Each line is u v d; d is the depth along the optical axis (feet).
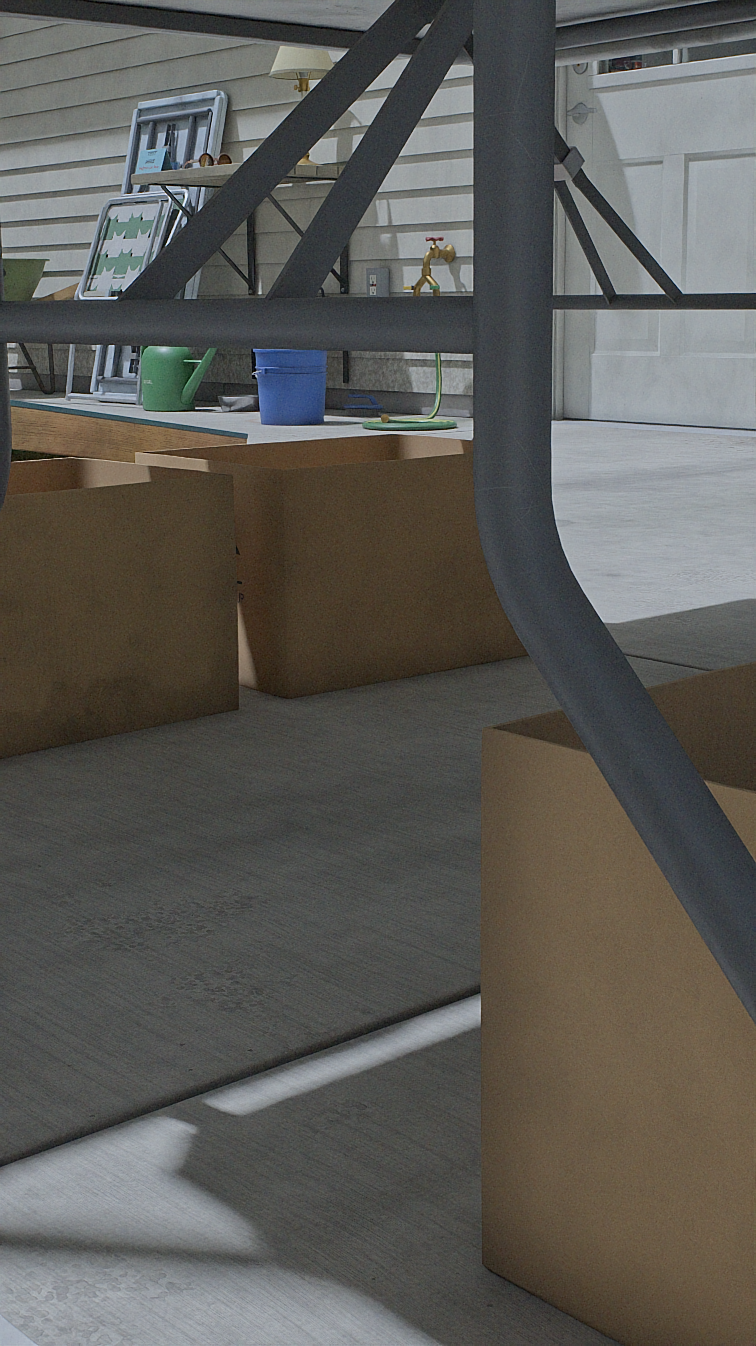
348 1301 2.395
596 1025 2.230
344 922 3.847
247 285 22.369
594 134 18.134
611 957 2.192
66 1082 3.075
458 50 2.291
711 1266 2.148
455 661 6.437
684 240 17.472
